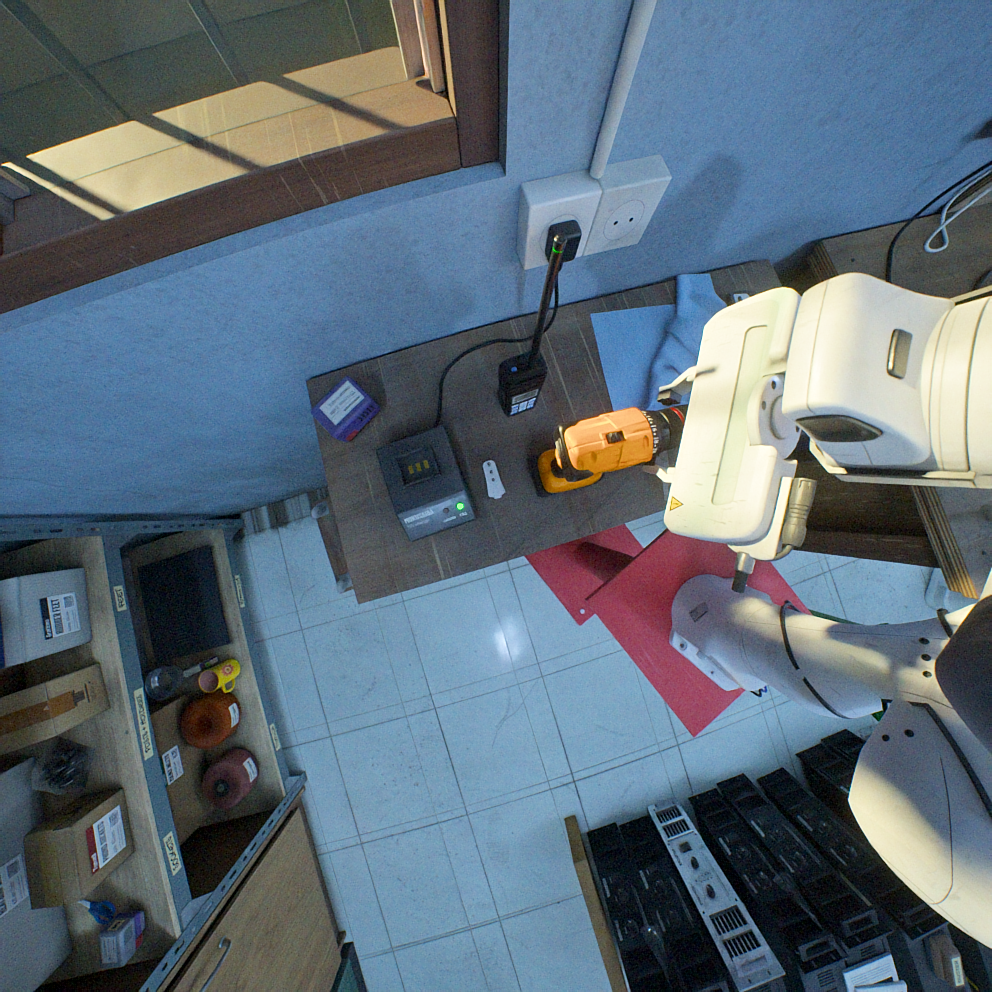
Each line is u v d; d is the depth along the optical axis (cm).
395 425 49.6
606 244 37.2
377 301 40.2
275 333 39.7
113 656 72.7
